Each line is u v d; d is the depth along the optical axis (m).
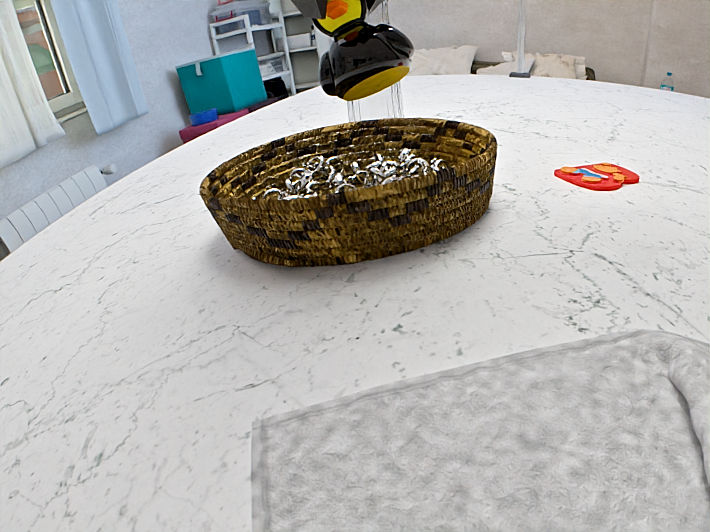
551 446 0.185
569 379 0.211
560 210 0.357
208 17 1.876
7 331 0.263
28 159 1.190
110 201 0.467
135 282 0.294
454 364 0.222
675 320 0.253
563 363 0.219
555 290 0.269
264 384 0.212
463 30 2.384
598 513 0.165
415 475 0.175
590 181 0.394
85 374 0.221
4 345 0.250
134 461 0.179
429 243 0.305
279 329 0.243
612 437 0.189
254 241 0.273
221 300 0.267
